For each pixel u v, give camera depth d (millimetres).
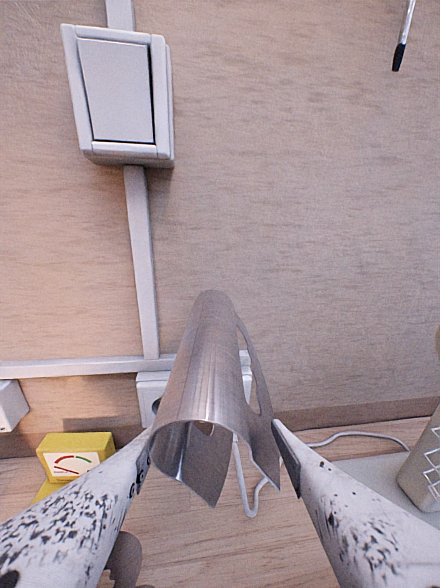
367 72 193
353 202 237
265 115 197
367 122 209
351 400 366
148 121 159
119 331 262
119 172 200
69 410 299
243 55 179
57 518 51
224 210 224
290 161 214
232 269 250
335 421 383
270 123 200
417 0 178
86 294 240
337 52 185
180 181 209
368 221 248
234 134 200
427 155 227
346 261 264
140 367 268
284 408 352
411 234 261
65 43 137
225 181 214
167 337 274
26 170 190
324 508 56
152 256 230
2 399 245
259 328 286
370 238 256
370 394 367
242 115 195
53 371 255
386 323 310
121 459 74
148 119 158
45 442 260
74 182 198
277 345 301
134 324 261
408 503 250
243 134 201
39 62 165
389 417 400
